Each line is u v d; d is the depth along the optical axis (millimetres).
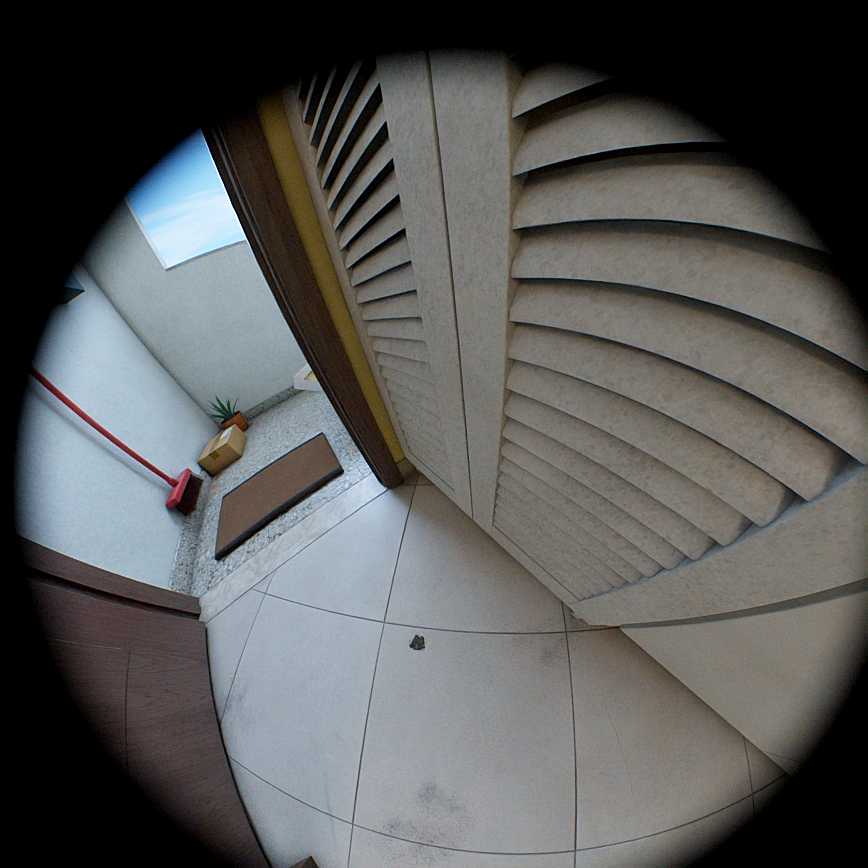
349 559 482
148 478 432
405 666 330
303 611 400
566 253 68
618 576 179
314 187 121
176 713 161
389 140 61
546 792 176
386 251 147
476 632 364
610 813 132
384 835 139
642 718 219
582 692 271
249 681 290
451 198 73
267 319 967
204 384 899
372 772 208
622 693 254
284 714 259
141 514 363
